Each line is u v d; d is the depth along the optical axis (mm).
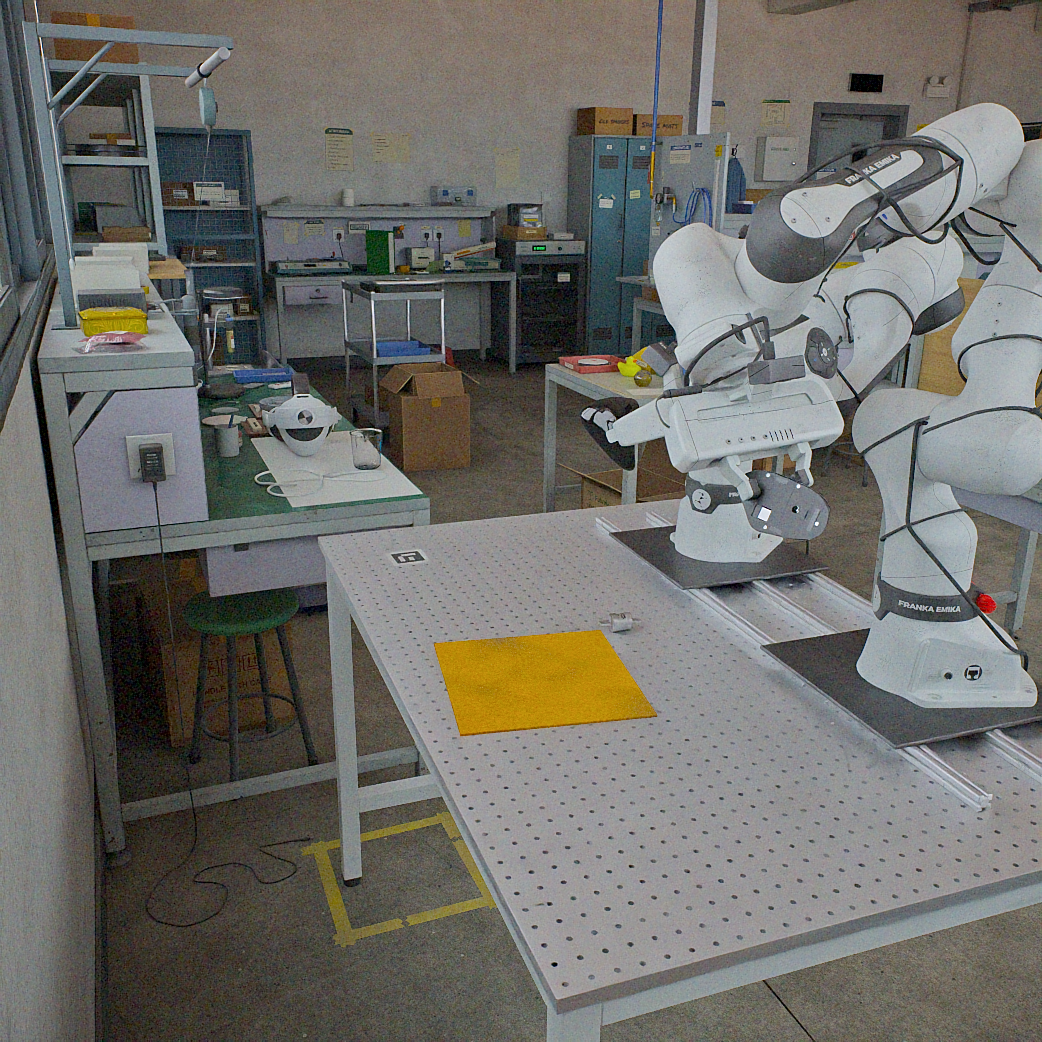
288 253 7703
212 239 7505
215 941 2056
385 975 1972
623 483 3779
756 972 970
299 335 7968
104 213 5121
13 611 1228
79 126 7003
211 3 7081
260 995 1923
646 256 8375
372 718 2900
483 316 8431
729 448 1061
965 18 9381
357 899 2176
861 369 1449
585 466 5484
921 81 9406
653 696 1391
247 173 7303
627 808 1143
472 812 1133
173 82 7134
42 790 1318
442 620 1624
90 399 1974
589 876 1032
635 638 1567
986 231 1323
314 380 7731
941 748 1274
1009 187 1246
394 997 1920
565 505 4821
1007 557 4210
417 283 5530
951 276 1511
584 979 900
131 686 3072
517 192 8284
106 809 2233
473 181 8123
